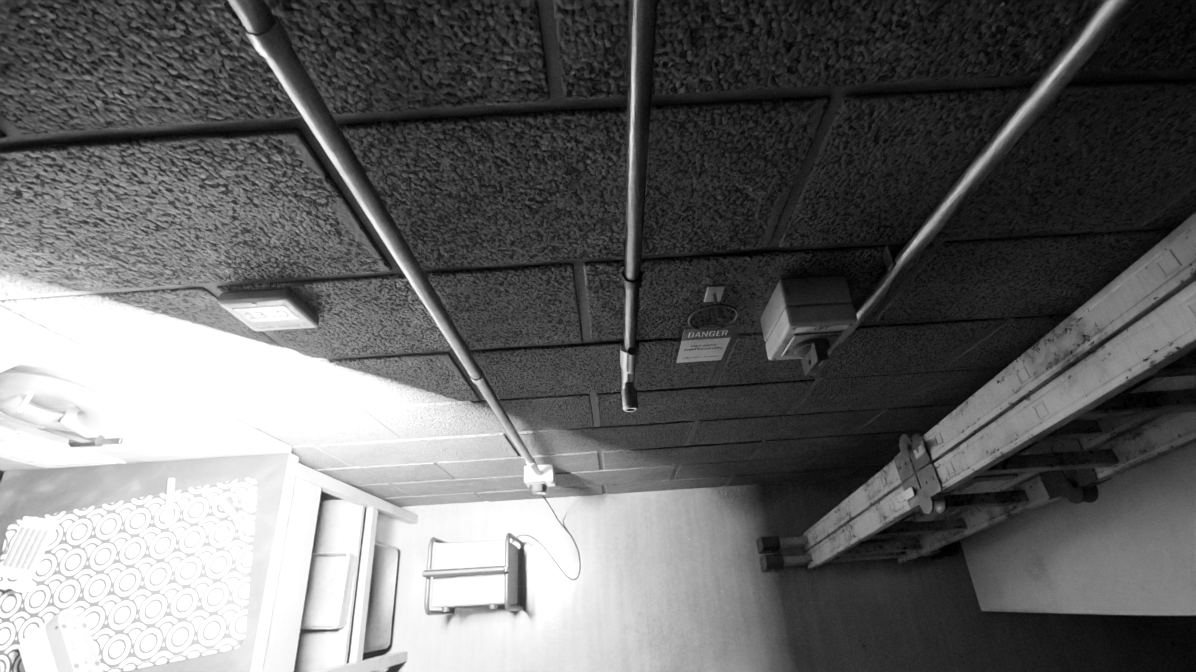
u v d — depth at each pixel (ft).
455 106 1.477
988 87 1.530
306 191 1.720
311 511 4.400
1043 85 1.415
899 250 2.203
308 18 1.230
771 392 3.745
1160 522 4.112
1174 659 6.006
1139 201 2.030
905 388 3.860
